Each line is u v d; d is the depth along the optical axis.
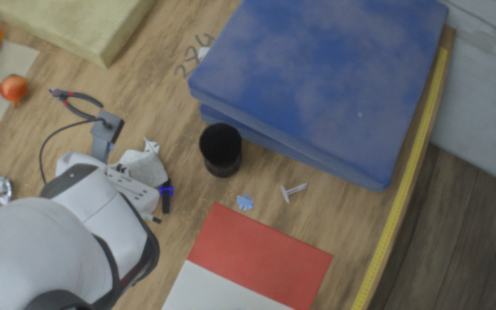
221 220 0.919
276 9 0.890
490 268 1.636
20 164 0.952
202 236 0.909
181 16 1.070
